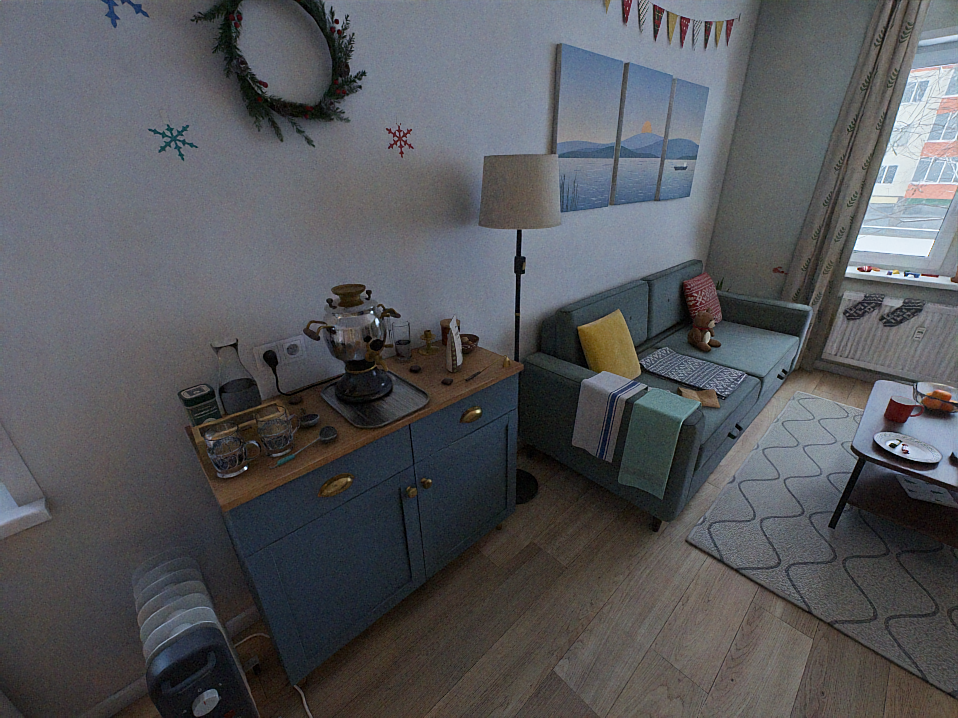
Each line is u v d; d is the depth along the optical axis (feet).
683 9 7.477
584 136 6.443
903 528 6.021
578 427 6.222
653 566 5.545
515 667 4.447
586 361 7.168
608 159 7.061
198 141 3.303
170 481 3.887
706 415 6.249
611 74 6.456
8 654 3.422
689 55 8.082
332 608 4.037
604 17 6.116
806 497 6.616
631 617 4.921
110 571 3.761
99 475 3.494
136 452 3.631
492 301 6.234
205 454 3.296
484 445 4.984
